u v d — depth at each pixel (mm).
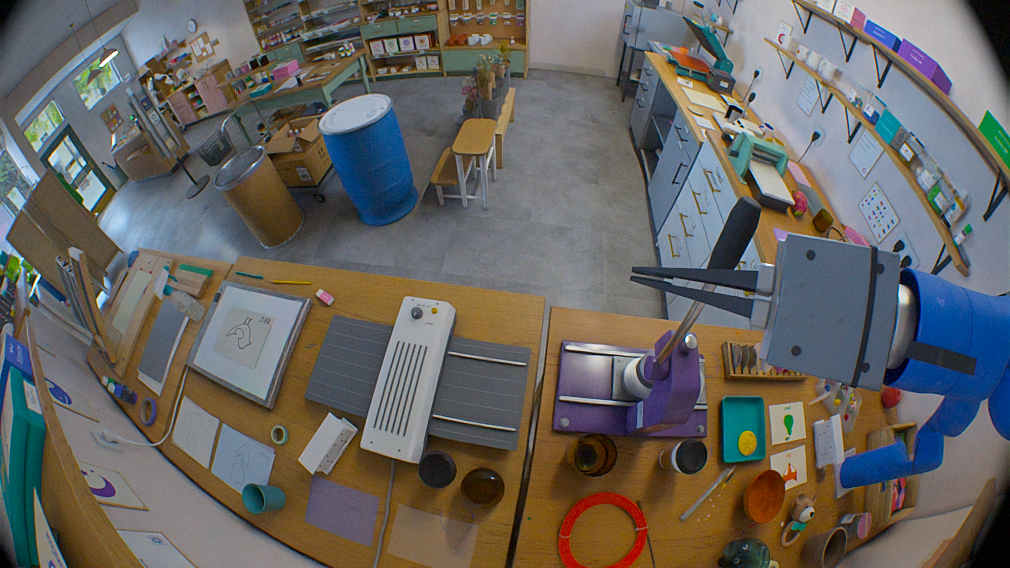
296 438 581
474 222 2029
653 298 1691
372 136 1516
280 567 355
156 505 281
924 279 60
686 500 467
